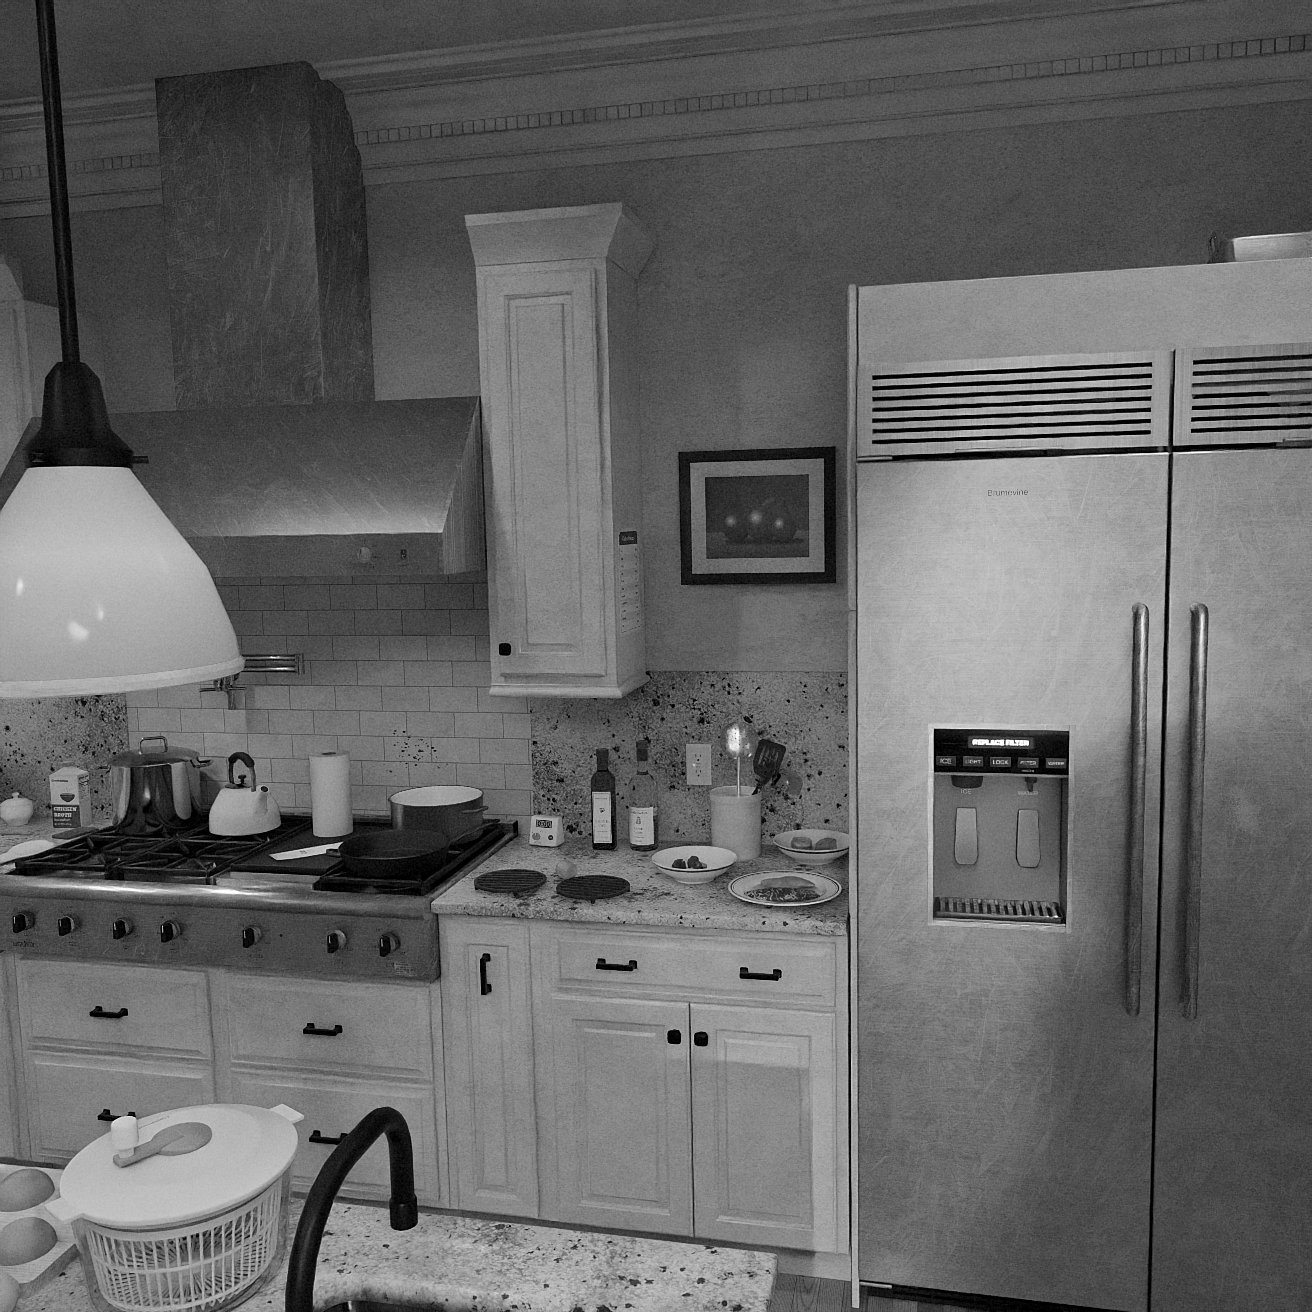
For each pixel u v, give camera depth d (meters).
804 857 3.099
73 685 0.889
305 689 3.617
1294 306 2.382
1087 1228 2.582
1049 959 2.535
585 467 3.006
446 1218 1.572
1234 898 2.438
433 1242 1.520
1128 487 2.395
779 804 3.321
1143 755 2.387
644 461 3.319
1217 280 2.407
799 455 3.204
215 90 3.147
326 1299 1.441
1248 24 2.811
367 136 3.334
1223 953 2.455
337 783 3.413
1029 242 3.035
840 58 3.003
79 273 3.642
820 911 2.763
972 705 2.511
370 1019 2.991
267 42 2.969
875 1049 2.642
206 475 3.097
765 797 3.328
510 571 3.081
